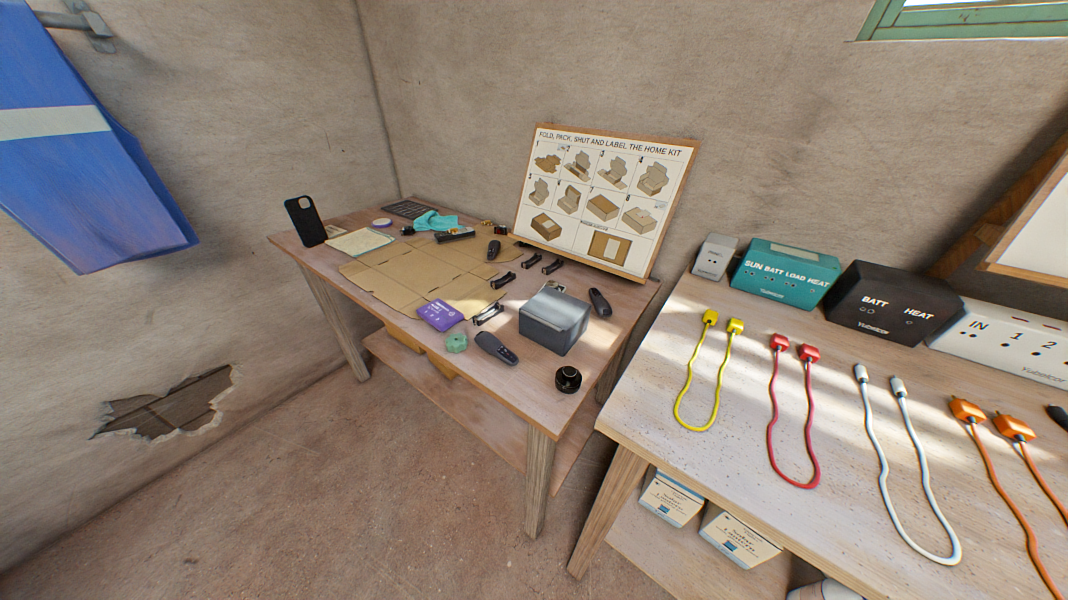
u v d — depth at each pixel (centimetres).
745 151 62.0
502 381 55.2
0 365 75.3
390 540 97.8
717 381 44.2
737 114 60.1
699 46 58.6
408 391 144.3
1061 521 30.9
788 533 29.3
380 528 100.3
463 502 107.3
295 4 93.1
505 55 82.2
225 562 92.1
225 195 96.5
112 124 70.2
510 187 103.4
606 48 67.8
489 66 86.5
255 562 92.4
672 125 67.3
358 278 81.1
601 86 72.0
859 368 45.9
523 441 105.5
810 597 67.8
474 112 97.3
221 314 107.1
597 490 111.8
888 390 43.9
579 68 73.0
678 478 34.7
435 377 126.8
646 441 36.4
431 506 105.9
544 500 82.8
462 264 89.0
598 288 81.4
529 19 74.3
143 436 103.5
